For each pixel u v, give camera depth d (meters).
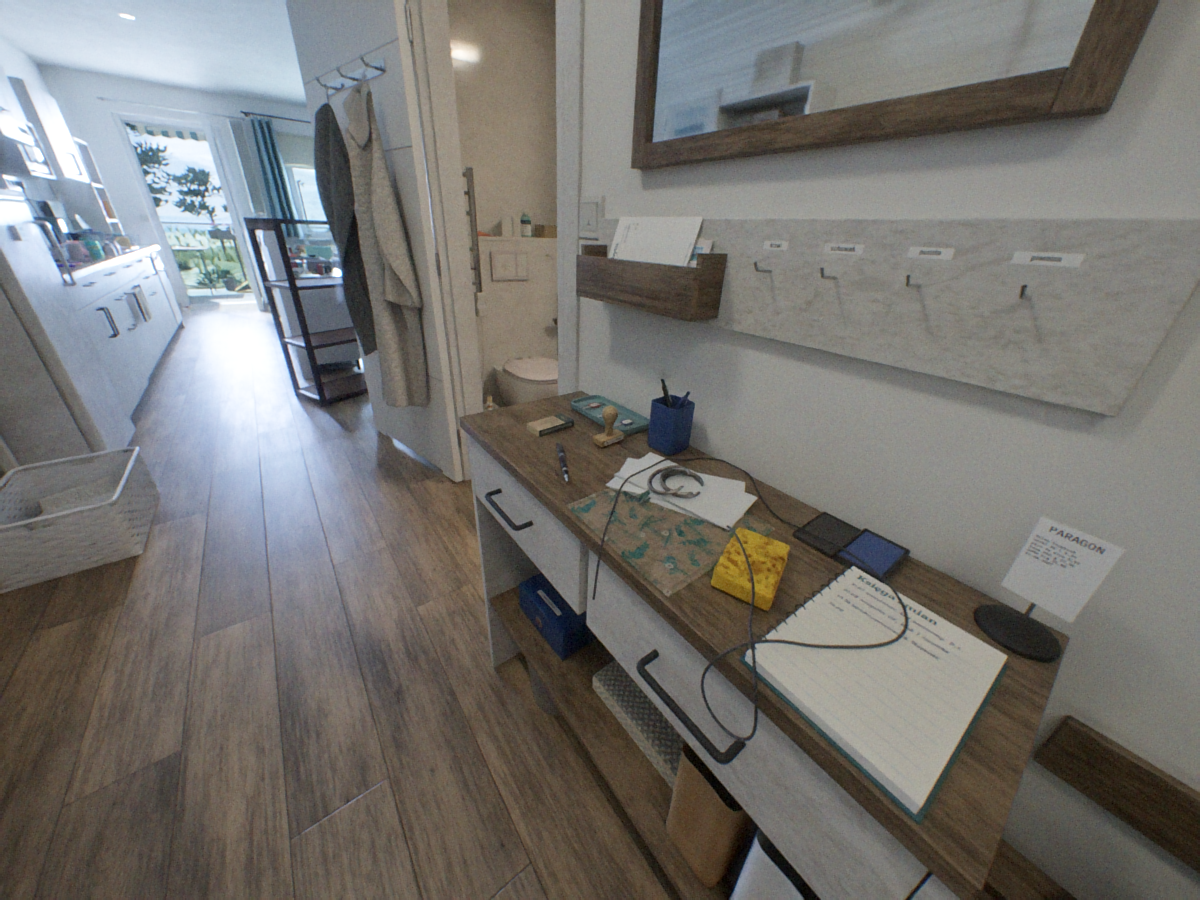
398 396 1.880
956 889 0.284
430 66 1.483
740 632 0.442
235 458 2.324
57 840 0.887
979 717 0.371
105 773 0.996
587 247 0.857
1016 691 0.394
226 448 2.421
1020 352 0.429
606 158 0.850
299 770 1.016
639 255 0.786
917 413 0.527
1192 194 0.341
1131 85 0.351
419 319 1.860
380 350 1.823
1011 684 0.400
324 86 1.749
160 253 5.831
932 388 0.509
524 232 2.590
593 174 0.891
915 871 0.319
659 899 0.840
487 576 1.118
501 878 0.859
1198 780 0.413
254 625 1.373
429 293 1.772
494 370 2.711
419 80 1.486
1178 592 0.395
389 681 1.221
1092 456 0.418
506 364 2.590
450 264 1.761
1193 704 0.404
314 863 0.869
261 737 1.077
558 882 0.857
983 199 0.436
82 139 5.110
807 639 0.421
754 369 0.696
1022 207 0.416
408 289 1.731
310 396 3.049
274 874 0.853
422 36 1.448
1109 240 0.368
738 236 0.644
